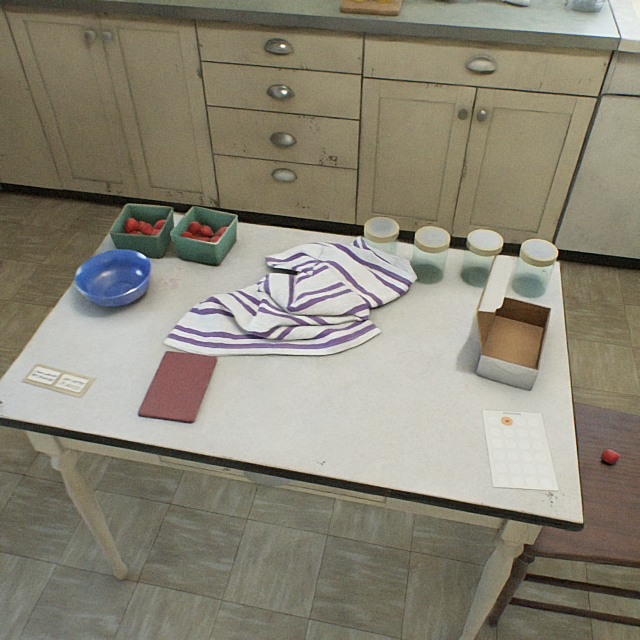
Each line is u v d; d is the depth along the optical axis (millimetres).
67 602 1617
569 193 2322
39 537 1742
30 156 2700
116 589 1640
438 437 1057
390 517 1781
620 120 2084
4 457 1926
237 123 2386
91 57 2333
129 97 2406
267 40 2146
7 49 2373
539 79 2049
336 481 1005
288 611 1599
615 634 1557
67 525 1767
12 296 2445
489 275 1119
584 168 2224
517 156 2254
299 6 2088
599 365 2183
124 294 1226
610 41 1901
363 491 1004
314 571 1672
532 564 1683
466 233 2512
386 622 1579
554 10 2053
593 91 2040
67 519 1780
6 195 2943
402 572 1669
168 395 1110
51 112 2526
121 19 2201
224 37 2169
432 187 2411
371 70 2142
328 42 2108
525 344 1202
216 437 1058
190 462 1157
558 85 2050
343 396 1119
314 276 1285
